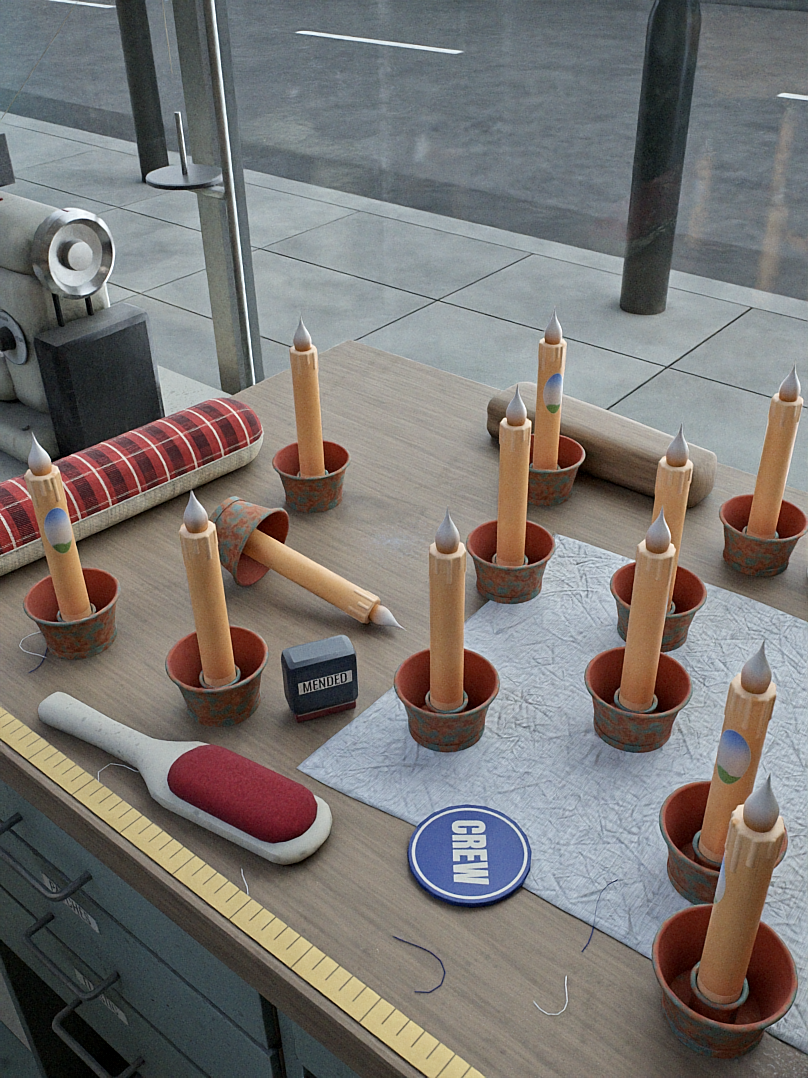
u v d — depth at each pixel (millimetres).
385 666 794
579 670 786
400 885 632
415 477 1018
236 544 836
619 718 698
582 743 725
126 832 667
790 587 865
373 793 691
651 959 588
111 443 958
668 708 738
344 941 602
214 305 1524
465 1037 553
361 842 659
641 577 658
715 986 534
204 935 632
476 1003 569
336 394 1167
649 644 683
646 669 695
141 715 756
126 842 662
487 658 799
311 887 632
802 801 679
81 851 784
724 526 880
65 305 1275
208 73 1334
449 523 644
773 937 551
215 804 656
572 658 797
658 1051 545
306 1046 667
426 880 629
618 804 680
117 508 935
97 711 739
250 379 1351
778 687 767
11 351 1296
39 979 1222
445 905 620
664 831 608
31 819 829
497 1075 536
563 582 875
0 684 786
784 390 807
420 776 702
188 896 629
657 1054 544
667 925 557
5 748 731
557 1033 554
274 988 597
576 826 666
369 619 829
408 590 871
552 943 598
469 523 951
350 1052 568
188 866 645
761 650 536
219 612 712
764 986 559
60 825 716
